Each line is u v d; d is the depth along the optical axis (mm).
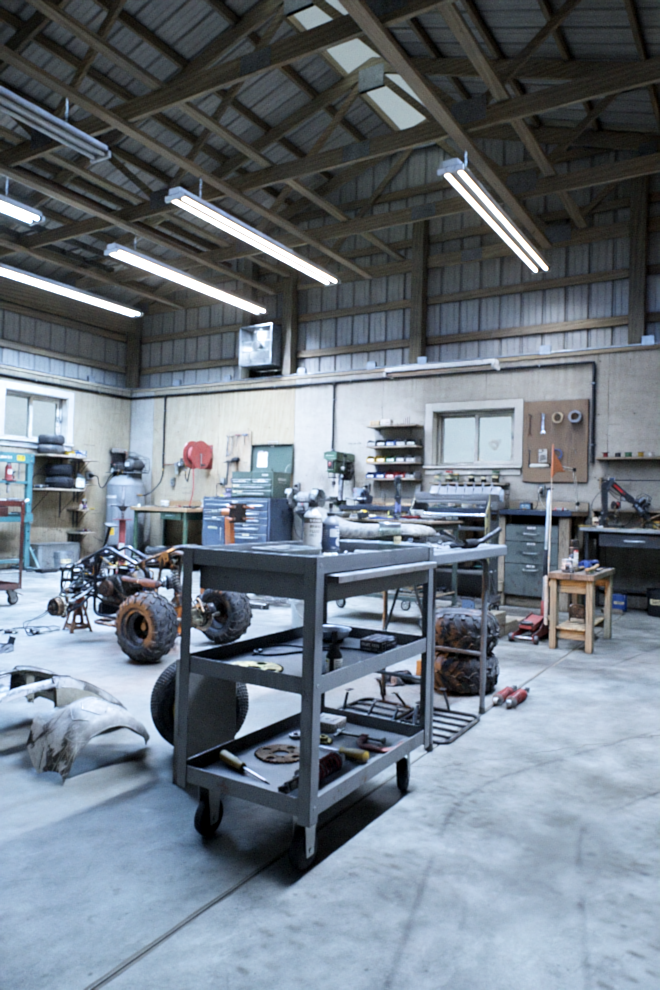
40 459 8974
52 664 3790
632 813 2120
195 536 9504
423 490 7762
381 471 8045
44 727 2329
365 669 1893
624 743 2759
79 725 2268
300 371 8670
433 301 7939
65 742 2241
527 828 2001
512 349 7479
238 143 5572
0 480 8179
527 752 2626
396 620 5562
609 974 1380
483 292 7632
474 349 7703
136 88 6720
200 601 4238
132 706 3066
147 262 7058
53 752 2254
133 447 10191
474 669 3374
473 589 6187
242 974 1350
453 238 7837
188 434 9633
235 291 9425
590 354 6875
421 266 7880
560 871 1768
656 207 6779
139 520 9636
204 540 8762
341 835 1927
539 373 7131
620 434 6706
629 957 1434
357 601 6589
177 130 7284
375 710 3109
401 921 1536
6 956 1383
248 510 8413
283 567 1729
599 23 5444
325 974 1356
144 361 10399
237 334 9479
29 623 4984
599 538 6244
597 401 6826
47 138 5488
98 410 9745
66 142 4692
